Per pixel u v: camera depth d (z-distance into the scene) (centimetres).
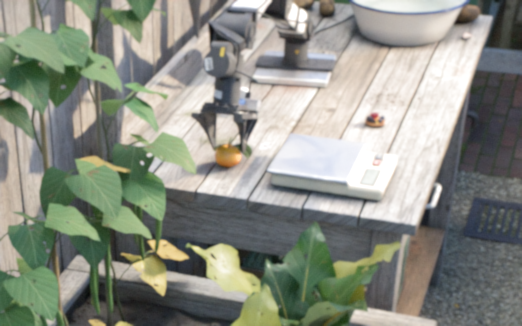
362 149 224.2
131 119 237.1
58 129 221.5
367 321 206.8
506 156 420.2
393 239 212.7
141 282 222.7
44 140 173.9
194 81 271.2
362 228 215.3
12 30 195.0
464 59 275.2
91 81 233.3
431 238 328.0
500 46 495.0
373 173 217.8
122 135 227.5
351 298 188.4
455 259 358.9
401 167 226.1
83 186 167.5
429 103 253.1
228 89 220.2
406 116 247.5
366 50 283.8
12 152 204.2
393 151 232.6
